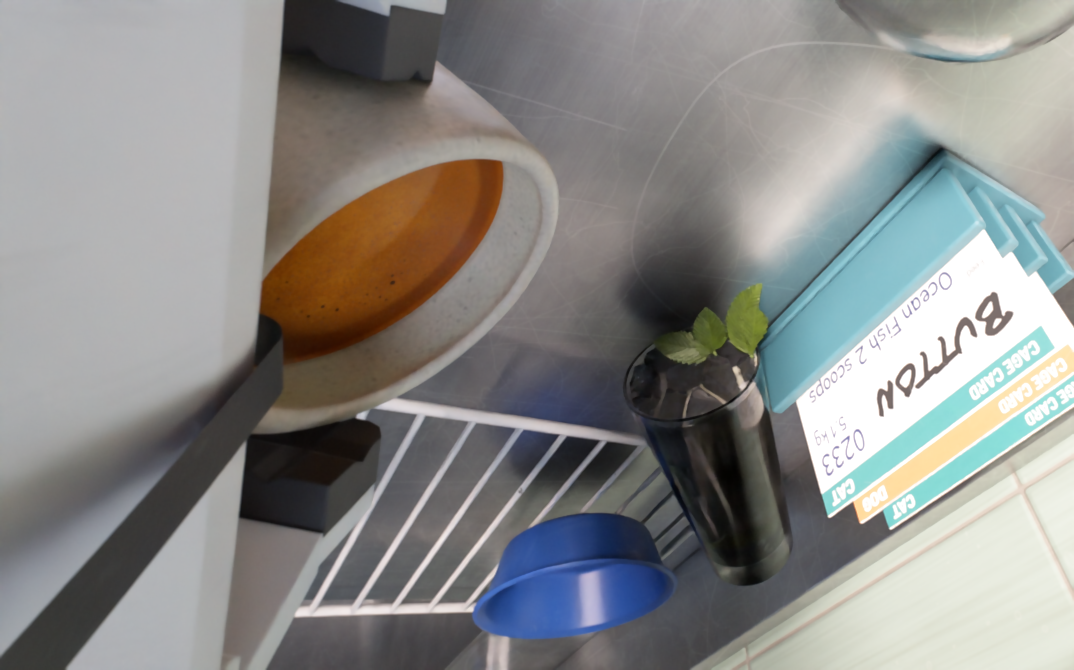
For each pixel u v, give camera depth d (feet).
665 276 1.140
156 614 0.184
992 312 0.968
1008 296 0.954
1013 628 1.267
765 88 0.920
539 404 1.319
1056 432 1.256
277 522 0.328
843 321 1.141
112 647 0.172
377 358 0.400
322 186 0.257
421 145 0.282
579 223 1.016
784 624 1.745
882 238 1.125
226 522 0.204
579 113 0.883
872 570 1.571
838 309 1.161
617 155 0.944
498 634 1.496
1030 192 1.196
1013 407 0.990
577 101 0.870
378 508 1.458
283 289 0.336
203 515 0.189
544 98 0.857
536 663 2.433
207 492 0.188
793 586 1.650
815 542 1.636
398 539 1.371
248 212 0.175
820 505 1.660
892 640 1.470
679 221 1.059
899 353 1.088
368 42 0.268
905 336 1.089
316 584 1.637
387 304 0.408
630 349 1.260
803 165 1.033
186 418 0.172
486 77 0.820
